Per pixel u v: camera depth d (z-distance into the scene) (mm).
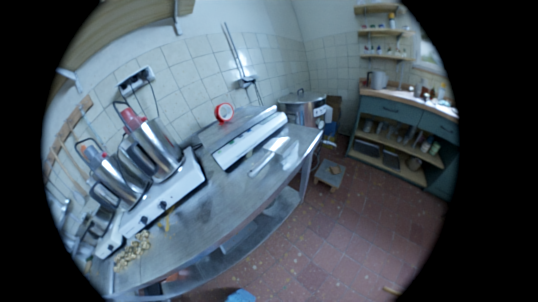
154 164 248
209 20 342
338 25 449
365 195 592
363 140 961
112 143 276
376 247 239
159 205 226
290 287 319
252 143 379
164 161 275
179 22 259
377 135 614
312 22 614
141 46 212
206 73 507
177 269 120
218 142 360
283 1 478
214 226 202
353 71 701
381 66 395
